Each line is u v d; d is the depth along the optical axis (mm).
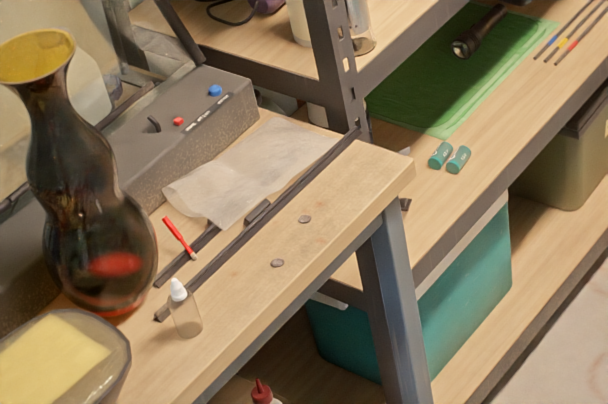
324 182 1721
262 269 1613
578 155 2571
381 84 2460
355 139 1777
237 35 1925
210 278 1618
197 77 1840
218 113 1780
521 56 2448
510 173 2232
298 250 1628
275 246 1642
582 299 2665
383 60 1834
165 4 1824
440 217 2146
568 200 2668
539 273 2575
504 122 2307
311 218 1670
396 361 1951
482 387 2394
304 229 1656
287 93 1859
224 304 1578
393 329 1904
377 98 2428
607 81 2564
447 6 1923
